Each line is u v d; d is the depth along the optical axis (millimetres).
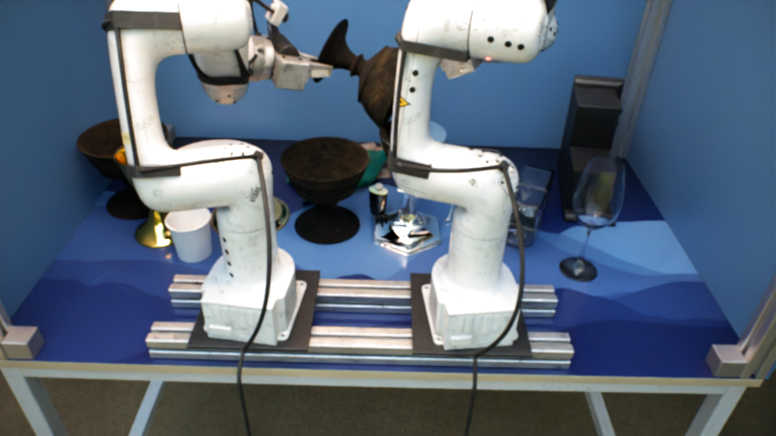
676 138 1203
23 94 966
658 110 1287
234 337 866
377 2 1276
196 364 889
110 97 1277
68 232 1121
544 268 1101
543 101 1410
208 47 739
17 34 944
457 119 1439
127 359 892
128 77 700
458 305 839
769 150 907
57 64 1064
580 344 949
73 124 1127
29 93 983
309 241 1140
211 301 829
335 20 1299
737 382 905
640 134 1375
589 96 1235
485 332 855
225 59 859
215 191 750
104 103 1250
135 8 693
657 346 950
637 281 1079
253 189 766
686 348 948
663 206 1251
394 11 1288
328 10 1287
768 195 907
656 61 1302
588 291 1053
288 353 892
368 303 986
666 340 961
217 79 859
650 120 1325
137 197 1199
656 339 963
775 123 894
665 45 1261
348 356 892
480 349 872
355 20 1299
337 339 887
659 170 1274
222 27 722
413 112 751
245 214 783
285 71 982
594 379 901
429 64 731
